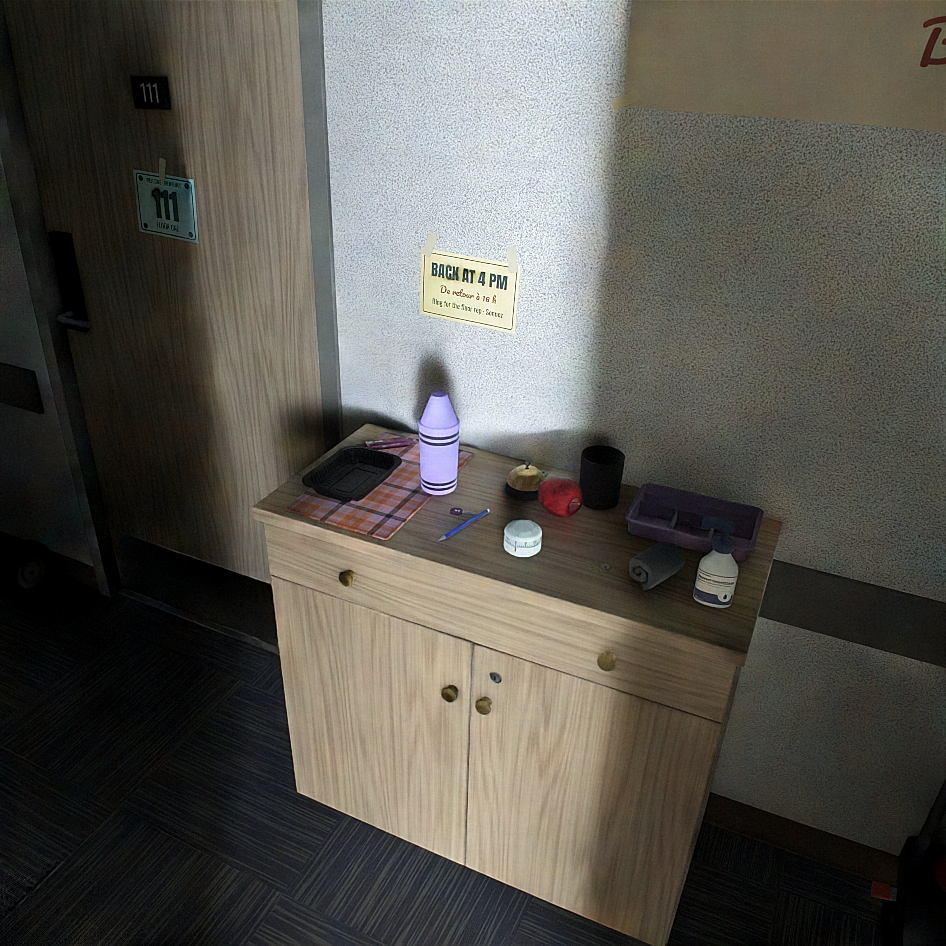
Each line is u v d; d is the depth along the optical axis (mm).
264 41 1661
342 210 1709
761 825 1929
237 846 1910
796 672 1713
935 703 1604
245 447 2196
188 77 1776
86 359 2327
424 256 1671
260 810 2001
